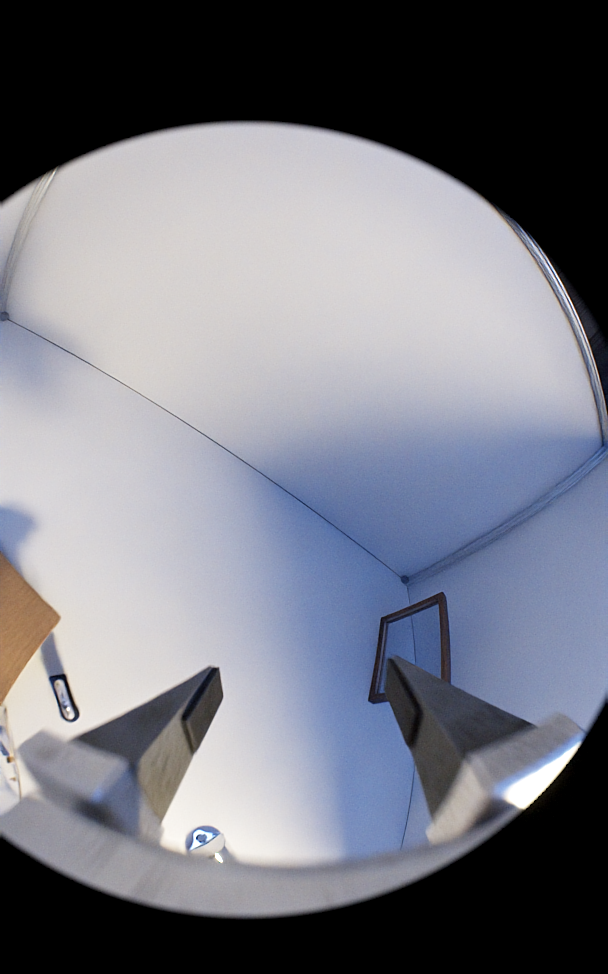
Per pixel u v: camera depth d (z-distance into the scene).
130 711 0.061
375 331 0.354
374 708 0.432
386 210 0.197
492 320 0.264
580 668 0.207
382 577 0.689
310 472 0.578
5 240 0.211
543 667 0.291
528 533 0.468
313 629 0.456
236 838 0.191
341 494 0.601
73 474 0.348
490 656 0.422
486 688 0.385
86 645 0.255
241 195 0.224
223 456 0.561
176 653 0.311
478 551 0.592
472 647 0.476
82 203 0.213
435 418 0.427
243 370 0.453
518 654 0.362
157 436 0.483
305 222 0.248
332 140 0.110
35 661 0.212
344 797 0.290
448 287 0.259
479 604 0.519
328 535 0.633
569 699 0.195
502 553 0.520
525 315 0.224
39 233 0.245
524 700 0.289
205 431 0.557
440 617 0.442
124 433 0.441
